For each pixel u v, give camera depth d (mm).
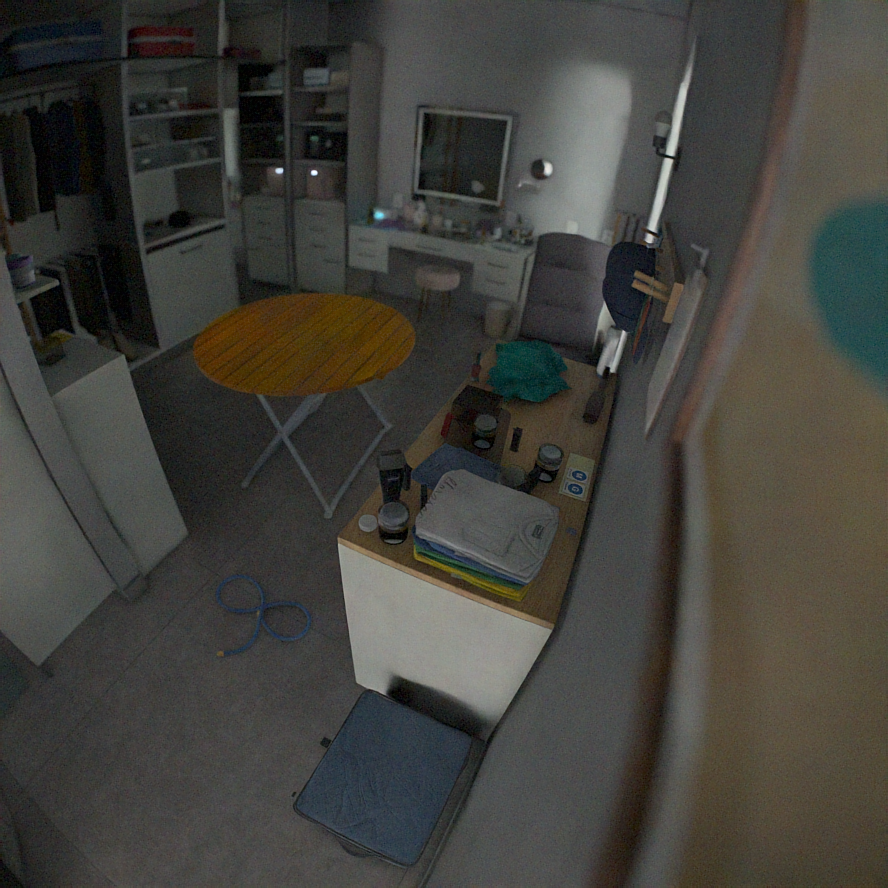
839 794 59
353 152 3290
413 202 3753
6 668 1212
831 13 120
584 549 944
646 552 400
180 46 2125
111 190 2361
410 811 895
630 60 2482
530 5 2489
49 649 1247
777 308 207
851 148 127
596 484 1219
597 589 592
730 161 454
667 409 528
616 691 312
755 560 161
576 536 981
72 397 1211
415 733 1060
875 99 100
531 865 275
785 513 148
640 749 168
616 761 239
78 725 1154
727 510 212
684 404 340
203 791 1100
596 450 1234
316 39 3040
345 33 3056
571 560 927
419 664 1122
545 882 225
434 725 1086
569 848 227
